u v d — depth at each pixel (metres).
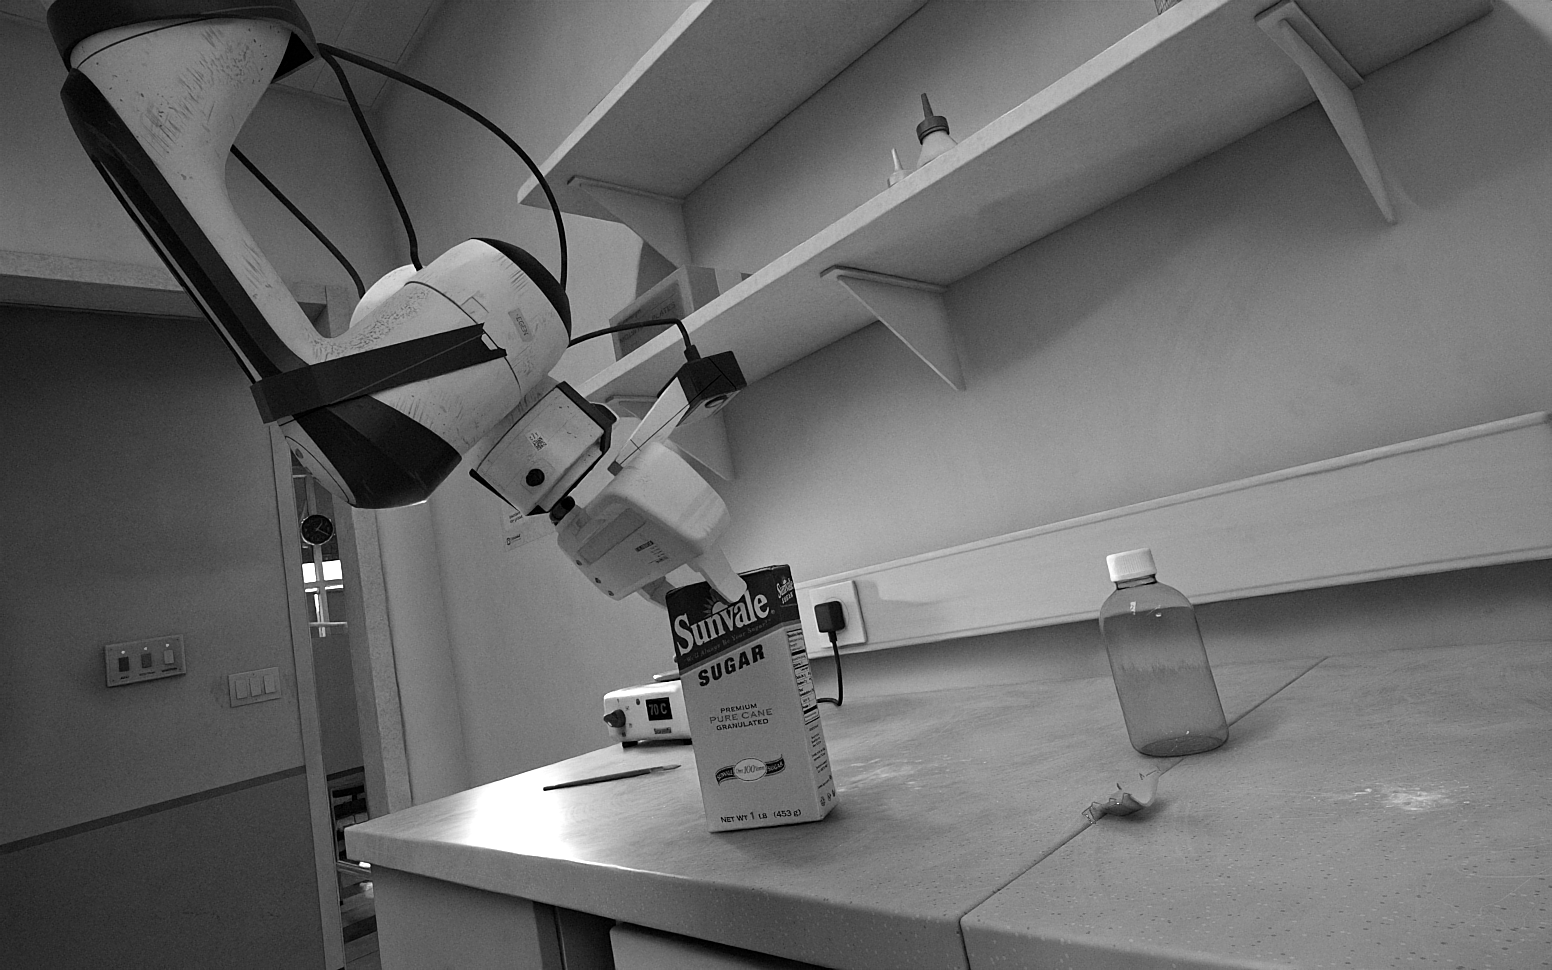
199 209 0.417
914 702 1.045
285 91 2.348
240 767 3.058
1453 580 0.730
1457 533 0.694
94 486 2.993
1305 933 0.299
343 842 6.340
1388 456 0.724
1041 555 0.960
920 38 1.107
